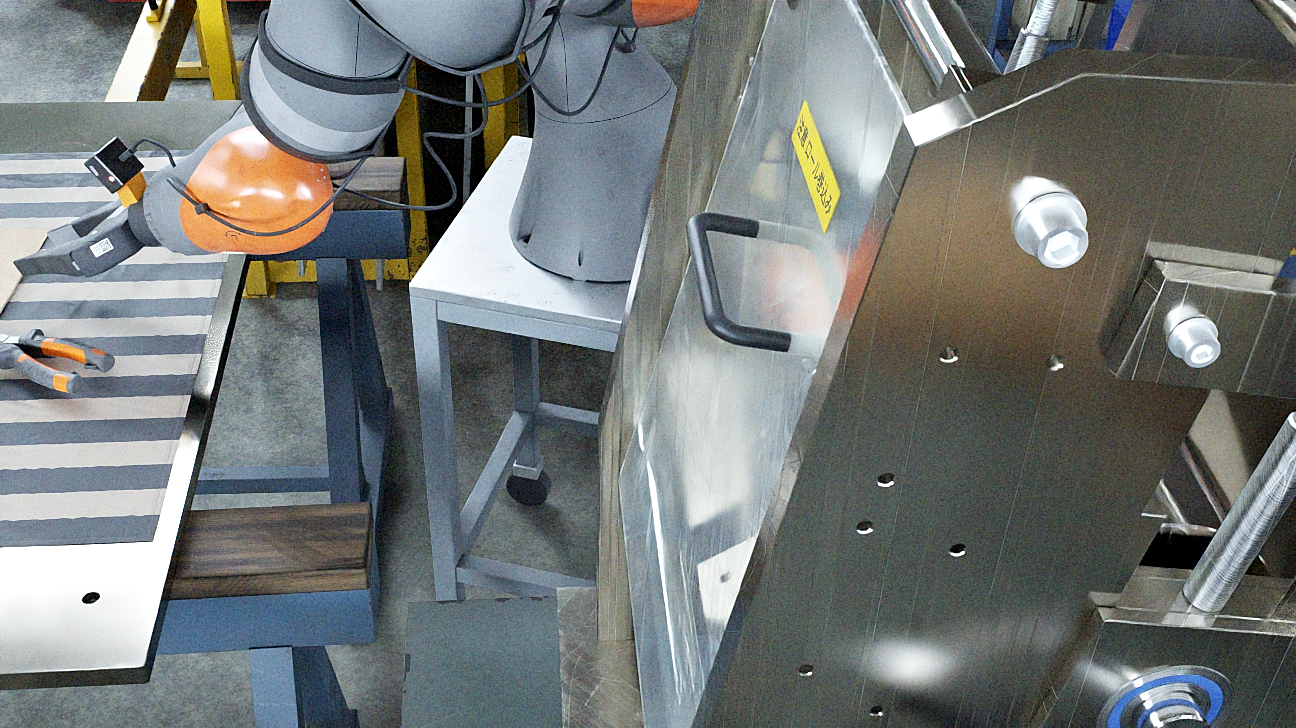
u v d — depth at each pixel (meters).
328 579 1.343
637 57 1.605
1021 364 0.531
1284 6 0.814
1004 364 0.531
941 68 0.574
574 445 2.426
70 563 1.301
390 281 2.796
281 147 1.287
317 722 1.757
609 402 1.008
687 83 0.860
